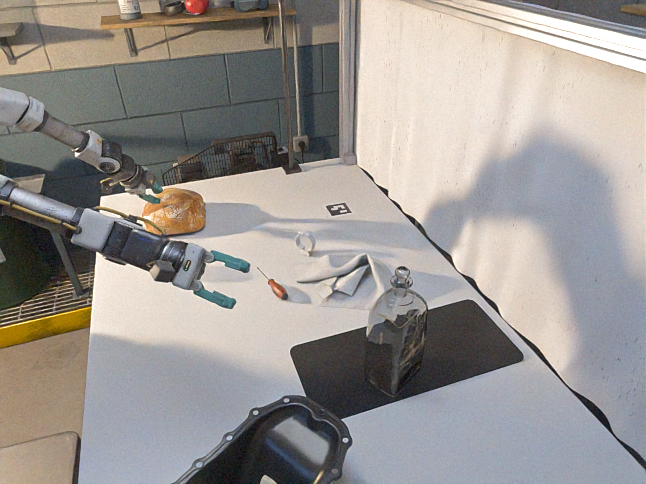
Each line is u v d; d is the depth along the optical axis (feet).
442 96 3.852
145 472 2.633
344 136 5.712
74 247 8.286
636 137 2.304
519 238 3.271
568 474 2.589
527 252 3.182
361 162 5.704
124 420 2.907
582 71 2.498
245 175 5.622
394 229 4.616
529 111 2.923
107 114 7.331
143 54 7.067
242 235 4.569
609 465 2.627
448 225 4.153
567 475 2.584
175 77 7.393
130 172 3.980
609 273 2.600
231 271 4.109
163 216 4.449
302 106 8.386
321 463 2.341
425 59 3.936
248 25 7.366
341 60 5.280
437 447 2.731
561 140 2.721
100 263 4.232
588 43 2.282
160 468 2.651
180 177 7.248
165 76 7.334
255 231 4.623
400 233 4.557
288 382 3.125
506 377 3.133
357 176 5.558
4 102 3.159
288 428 2.492
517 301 3.392
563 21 2.361
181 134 7.896
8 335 6.749
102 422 2.898
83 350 6.776
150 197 4.325
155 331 3.528
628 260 2.462
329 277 3.922
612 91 2.361
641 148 2.290
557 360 3.142
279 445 2.444
